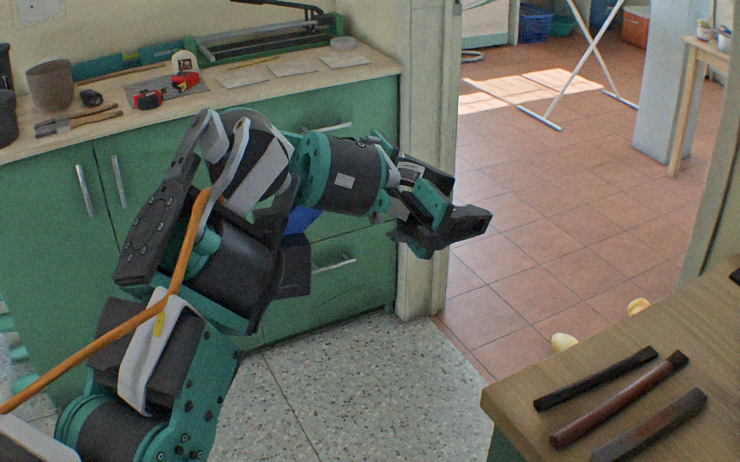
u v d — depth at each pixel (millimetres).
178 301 332
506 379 621
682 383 593
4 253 1319
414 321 2014
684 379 597
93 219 1395
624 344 653
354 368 1841
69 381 1580
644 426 526
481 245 2372
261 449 1586
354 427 1648
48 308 1446
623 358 634
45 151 1245
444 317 2026
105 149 1327
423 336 1952
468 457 1544
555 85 3924
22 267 1360
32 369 1821
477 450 1562
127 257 370
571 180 2803
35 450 255
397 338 1948
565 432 537
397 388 1767
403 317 2003
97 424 326
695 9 2488
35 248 1355
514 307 2054
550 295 2099
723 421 537
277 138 410
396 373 1818
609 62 4421
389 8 1563
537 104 3624
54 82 1354
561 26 4893
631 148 3102
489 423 1638
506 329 1963
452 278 2202
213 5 1692
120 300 355
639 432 521
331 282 1836
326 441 1608
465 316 2026
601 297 2076
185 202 398
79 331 1521
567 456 531
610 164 2942
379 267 1894
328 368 1843
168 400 326
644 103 2946
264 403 1727
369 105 1591
